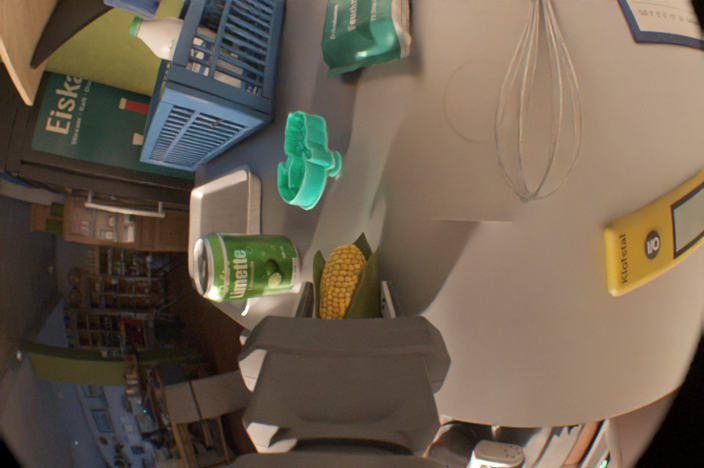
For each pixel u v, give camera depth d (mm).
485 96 162
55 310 2289
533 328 115
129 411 3355
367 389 87
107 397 3077
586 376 71
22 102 406
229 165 467
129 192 813
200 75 272
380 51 222
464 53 176
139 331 3385
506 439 468
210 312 2723
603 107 91
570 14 103
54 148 554
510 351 122
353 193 245
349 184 250
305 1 360
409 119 210
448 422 657
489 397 122
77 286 3131
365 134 243
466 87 174
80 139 652
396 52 210
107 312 3569
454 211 173
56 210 1505
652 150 56
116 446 2582
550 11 106
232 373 1872
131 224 2293
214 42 291
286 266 262
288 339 114
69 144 611
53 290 2683
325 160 217
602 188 92
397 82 223
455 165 177
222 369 2416
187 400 1443
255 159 393
